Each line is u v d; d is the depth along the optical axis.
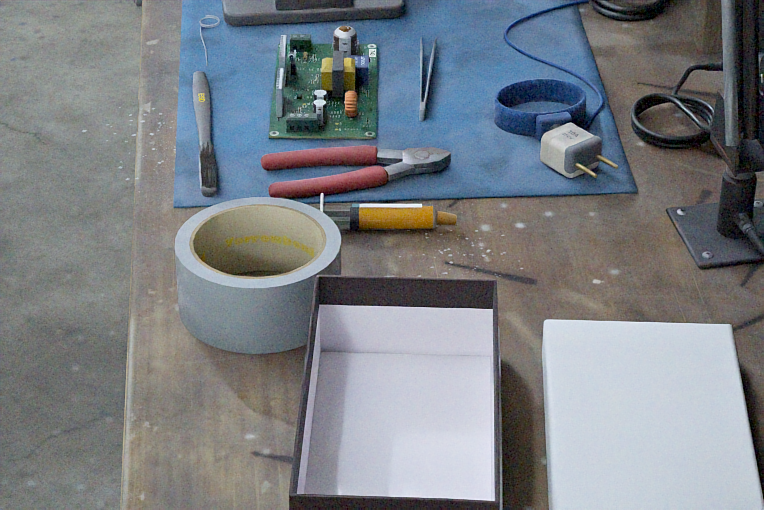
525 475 1.075
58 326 2.643
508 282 1.231
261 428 1.109
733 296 1.219
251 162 1.348
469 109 1.410
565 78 1.449
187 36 1.503
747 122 1.220
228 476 1.074
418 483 1.065
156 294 1.219
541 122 1.361
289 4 1.509
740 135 1.209
